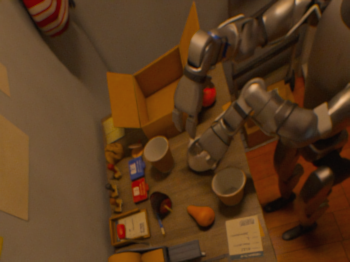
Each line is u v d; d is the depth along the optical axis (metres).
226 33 0.606
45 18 0.891
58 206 0.786
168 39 1.440
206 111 0.955
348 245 1.408
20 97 0.764
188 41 0.864
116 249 1.003
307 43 1.539
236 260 0.790
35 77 0.858
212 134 0.654
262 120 0.580
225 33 0.603
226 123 0.642
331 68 0.609
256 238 0.777
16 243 0.611
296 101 1.702
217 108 0.937
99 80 1.364
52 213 0.752
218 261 0.746
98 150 1.140
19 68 0.798
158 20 1.358
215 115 0.934
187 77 0.616
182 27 1.401
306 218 1.236
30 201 0.686
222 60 0.641
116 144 1.051
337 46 0.586
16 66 0.789
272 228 1.592
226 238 0.819
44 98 0.870
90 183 1.000
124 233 0.744
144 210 0.969
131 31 1.382
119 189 1.062
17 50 0.815
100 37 1.389
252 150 1.758
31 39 0.900
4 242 0.582
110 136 1.149
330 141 0.845
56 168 0.826
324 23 0.608
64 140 0.911
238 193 0.737
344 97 0.533
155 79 1.023
